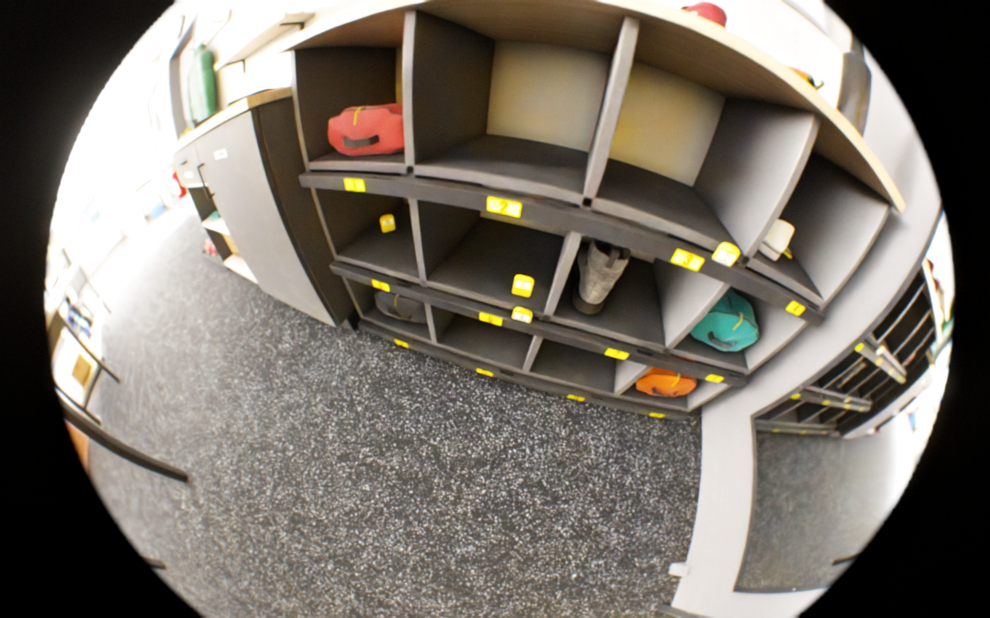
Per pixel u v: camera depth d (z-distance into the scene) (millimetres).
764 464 340
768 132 224
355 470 592
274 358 799
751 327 445
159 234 1412
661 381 666
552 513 563
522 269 663
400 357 894
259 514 380
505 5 185
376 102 531
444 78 346
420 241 521
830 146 149
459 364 821
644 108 452
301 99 329
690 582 260
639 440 729
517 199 373
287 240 540
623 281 670
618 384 729
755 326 441
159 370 551
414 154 382
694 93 369
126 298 713
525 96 522
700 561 303
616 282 664
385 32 286
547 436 741
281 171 428
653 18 130
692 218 367
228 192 477
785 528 148
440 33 262
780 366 445
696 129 434
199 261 1137
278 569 255
